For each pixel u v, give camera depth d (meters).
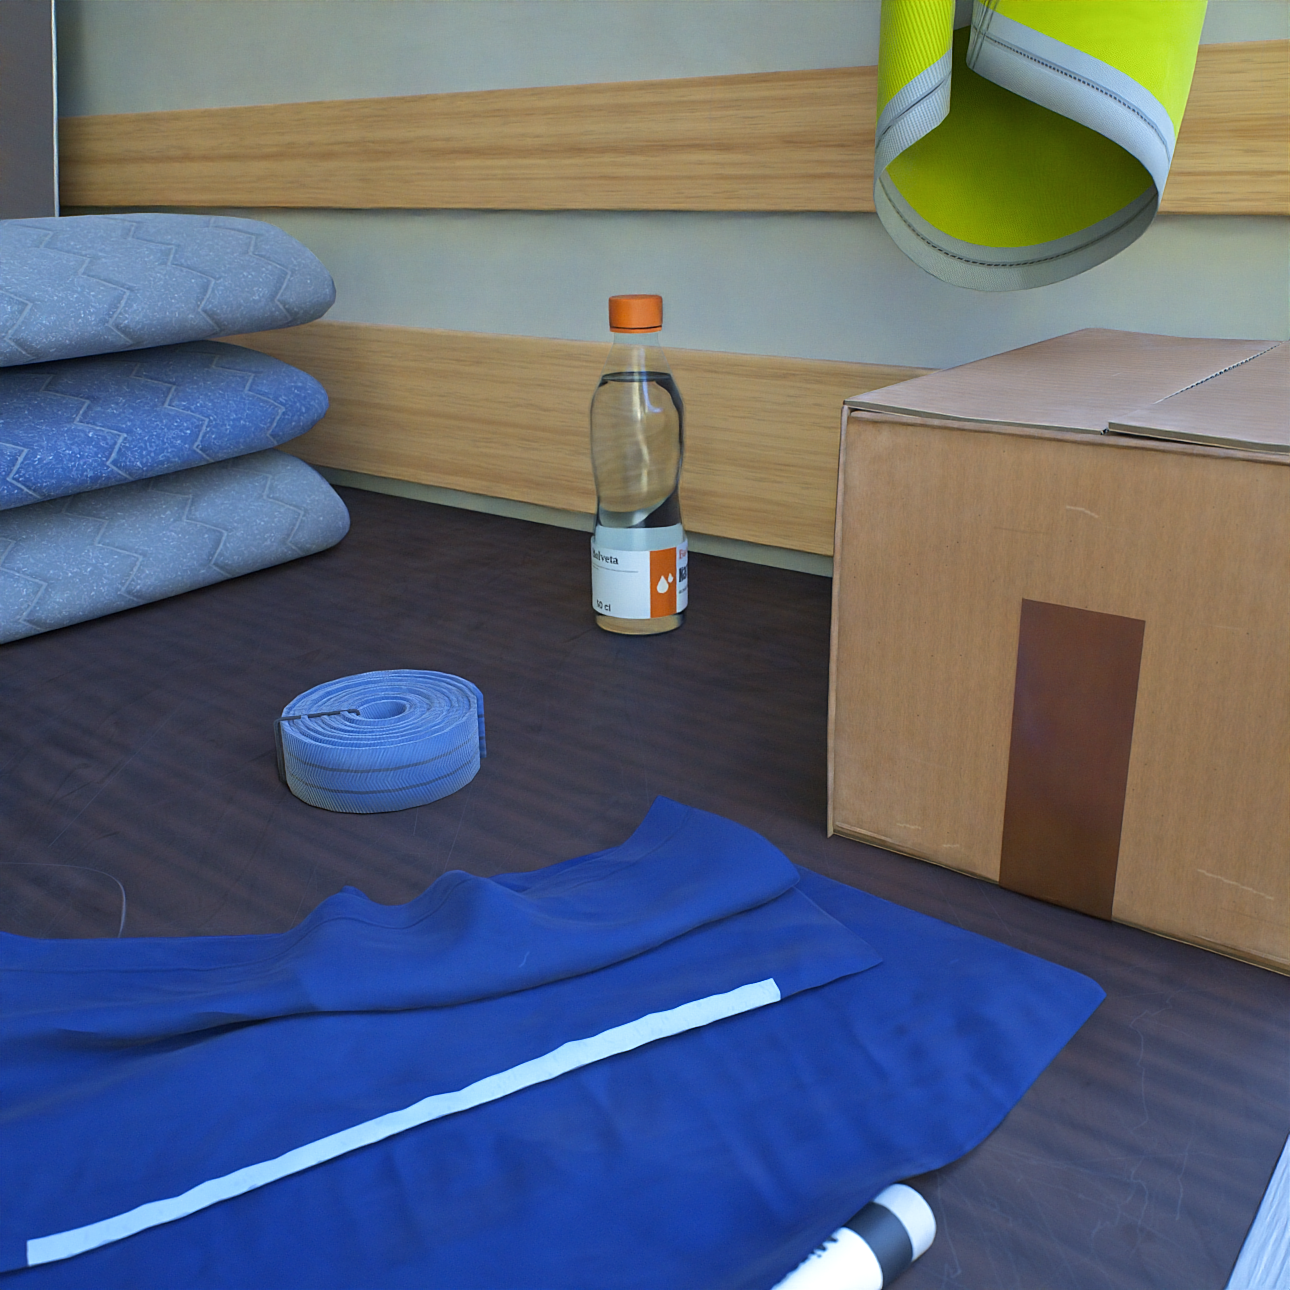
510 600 0.956
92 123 1.377
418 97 1.096
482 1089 0.438
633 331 0.822
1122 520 0.492
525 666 0.829
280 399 1.014
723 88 0.924
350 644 0.873
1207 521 0.473
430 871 0.589
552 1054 0.450
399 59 1.122
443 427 1.182
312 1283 0.369
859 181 0.881
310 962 0.478
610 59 0.995
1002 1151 0.417
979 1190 0.401
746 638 0.871
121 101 1.367
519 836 0.618
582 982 0.495
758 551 1.033
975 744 0.554
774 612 0.921
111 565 0.908
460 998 0.477
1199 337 0.795
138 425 0.923
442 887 0.524
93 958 0.524
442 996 0.474
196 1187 0.399
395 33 1.117
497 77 1.064
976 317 0.876
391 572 1.028
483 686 0.798
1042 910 0.550
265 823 0.635
